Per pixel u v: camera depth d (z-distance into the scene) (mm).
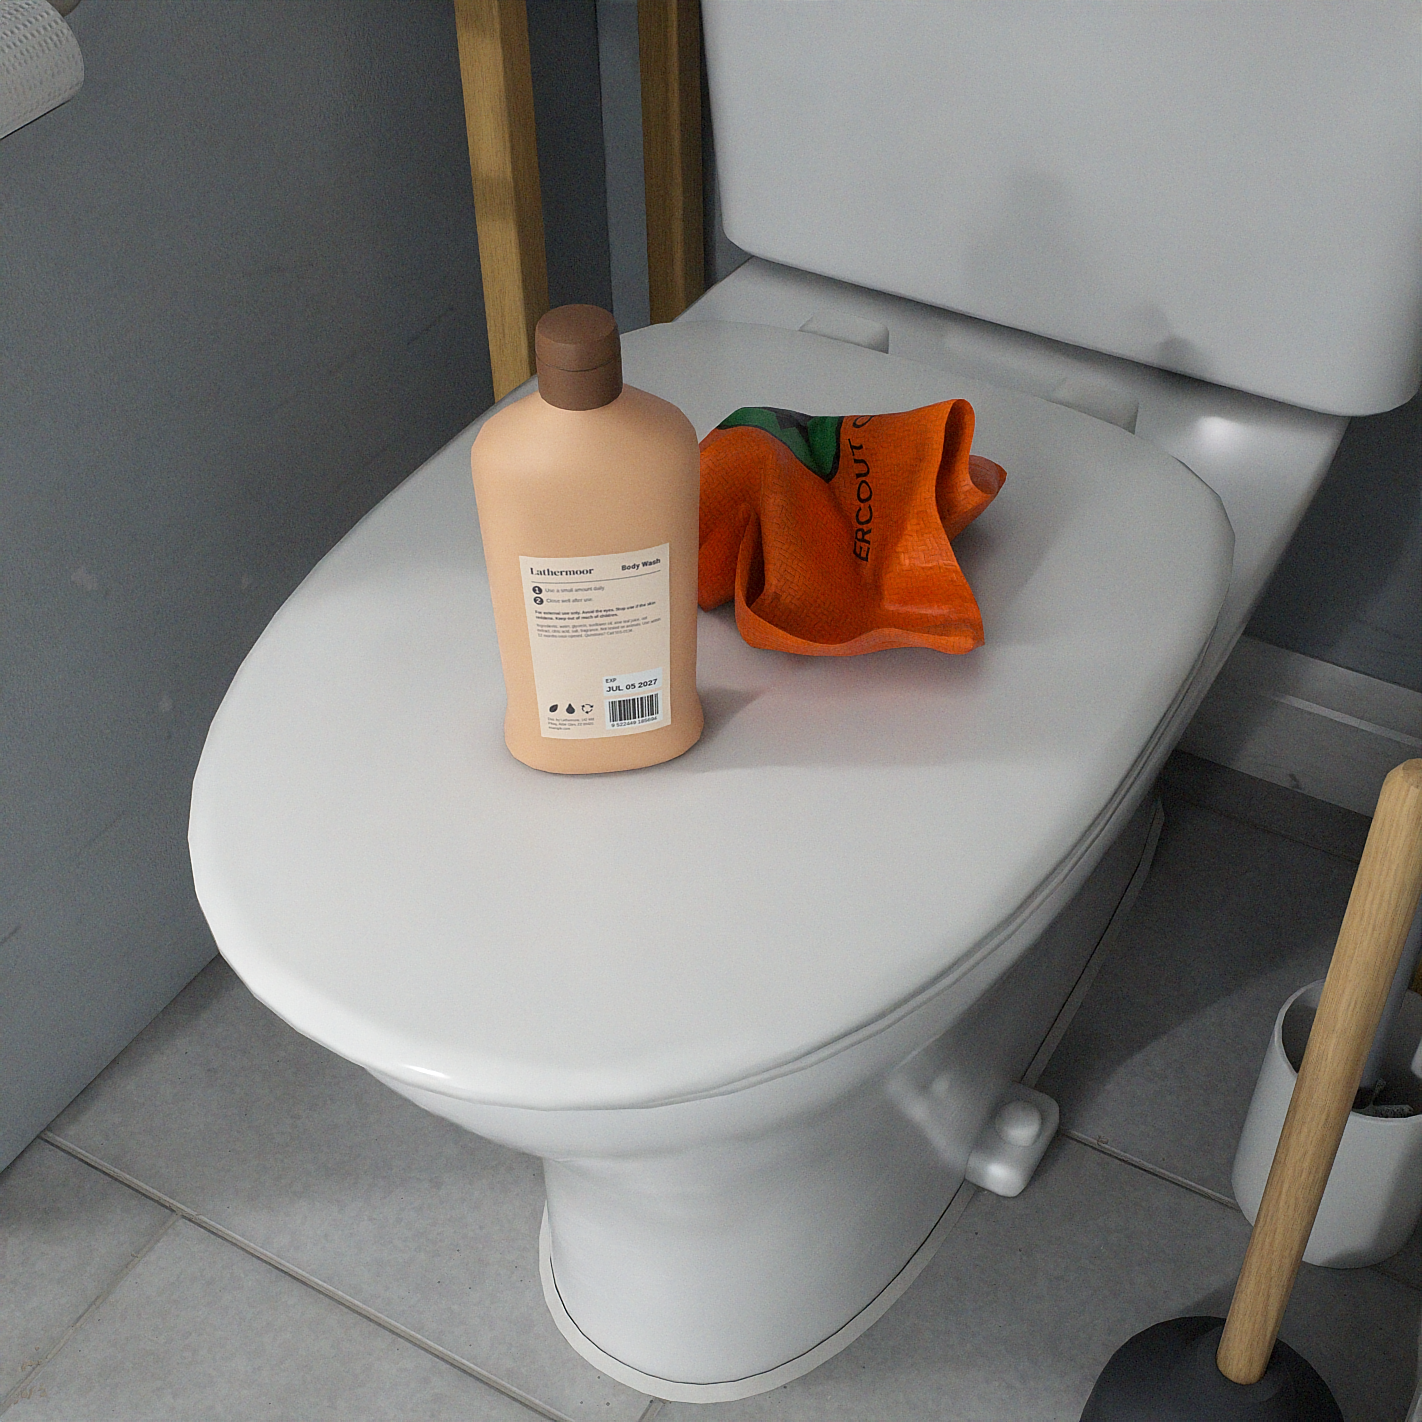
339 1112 1225
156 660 1162
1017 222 1057
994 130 1029
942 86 1028
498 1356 1101
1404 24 888
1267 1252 890
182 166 1047
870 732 804
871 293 1148
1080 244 1046
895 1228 1091
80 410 1041
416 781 787
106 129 992
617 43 1351
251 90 1074
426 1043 697
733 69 1089
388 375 1271
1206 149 975
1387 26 893
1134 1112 1216
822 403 979
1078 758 796
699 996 708
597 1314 1076
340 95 1140
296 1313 1123
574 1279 1078
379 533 912
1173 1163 1189
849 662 835
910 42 1021
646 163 1340
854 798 777
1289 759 1405
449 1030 699
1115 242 1035
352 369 1236
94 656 1114
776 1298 1043
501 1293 1130
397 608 868
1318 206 964
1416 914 1001
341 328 1212
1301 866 1365
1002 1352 1099
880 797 777
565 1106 690
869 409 974
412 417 1310
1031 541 896
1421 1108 1140
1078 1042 1256
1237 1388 959
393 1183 1186
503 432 696
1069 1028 1265
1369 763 1372
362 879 749
